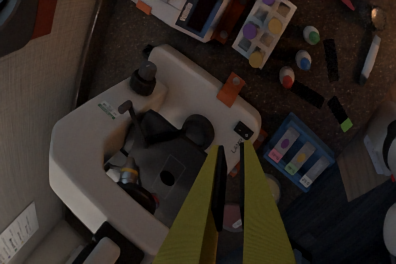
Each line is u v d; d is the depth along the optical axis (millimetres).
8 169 414
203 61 460
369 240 1387
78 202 237
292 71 380
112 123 312
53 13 330
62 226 925
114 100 345
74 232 944
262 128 468
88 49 487
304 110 418
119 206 236
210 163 87
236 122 428
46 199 697
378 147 446
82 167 241
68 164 233
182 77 433
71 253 781
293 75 377
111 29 507
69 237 911
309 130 422
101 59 552
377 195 1237
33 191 581
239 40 358
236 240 625
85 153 256
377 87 334
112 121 314
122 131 331
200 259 53
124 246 214
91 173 243
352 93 364
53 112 514
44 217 741
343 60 350
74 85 547
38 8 287
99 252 155
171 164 331
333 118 399
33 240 714
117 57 531
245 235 55
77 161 242
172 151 321
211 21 369
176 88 446
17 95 353
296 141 442
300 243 1663
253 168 77
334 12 323
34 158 517
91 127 286
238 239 620
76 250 800
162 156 332
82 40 473
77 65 511
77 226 956
